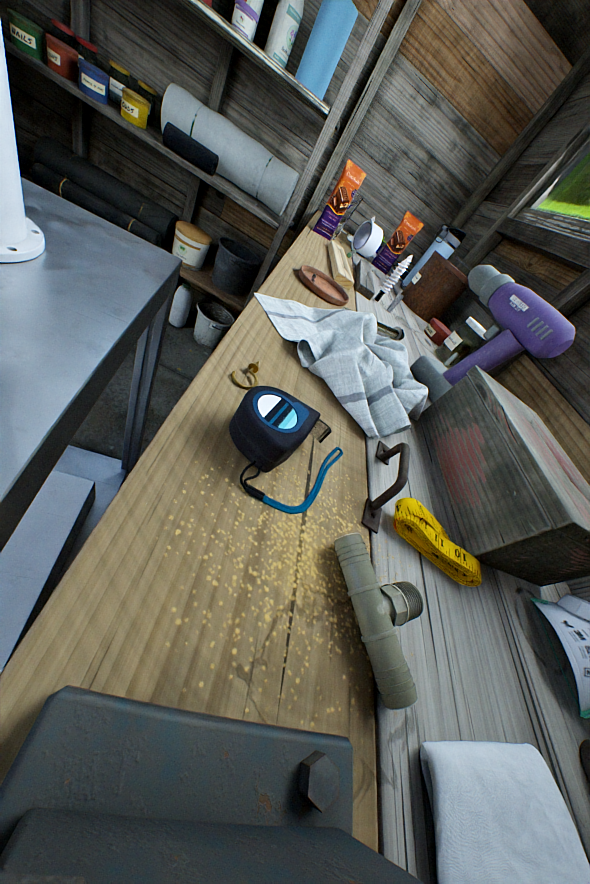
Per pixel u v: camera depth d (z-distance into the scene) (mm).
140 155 1241
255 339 321
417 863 124
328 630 172
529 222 801
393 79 979
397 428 320
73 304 286
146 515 158
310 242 762
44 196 369
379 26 736
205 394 234
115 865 61
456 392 391
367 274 786
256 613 157
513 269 814
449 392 404
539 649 264
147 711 104
